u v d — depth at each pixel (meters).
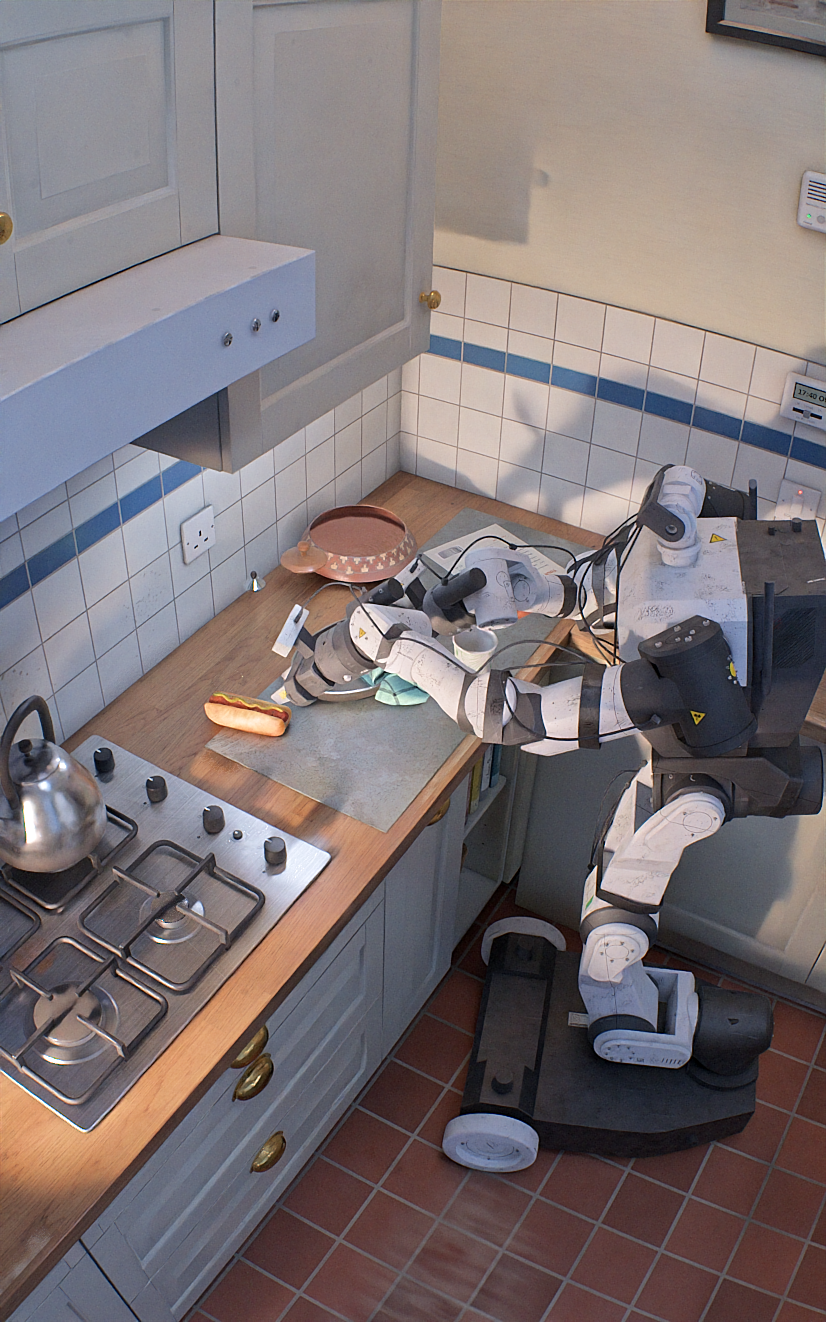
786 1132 2.144
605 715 1.323
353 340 1.613
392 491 2.507
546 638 2.075
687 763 1.582
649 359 2.086
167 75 1.048
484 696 1.411
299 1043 1.692
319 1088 1.863
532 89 1.885
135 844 1.624
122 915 1.513
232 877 1.561
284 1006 1.577
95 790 1.560
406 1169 2.100
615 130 1.850
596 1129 2.015
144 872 1.580
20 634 1.622
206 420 1.422
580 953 2.369
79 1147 1.212
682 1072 2.110
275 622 2.095
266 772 1.765
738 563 1.407
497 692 1.394
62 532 1.631
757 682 1.425
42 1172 1.176
